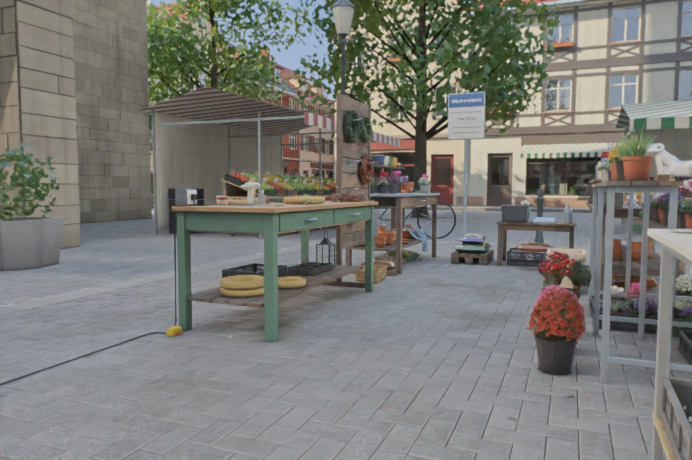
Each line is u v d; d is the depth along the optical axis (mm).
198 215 3327
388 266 5908
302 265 4543
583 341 3215
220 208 3212
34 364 2768
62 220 6441
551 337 2654
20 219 6689
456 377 2594
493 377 2598
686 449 1194
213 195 12241
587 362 2834
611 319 3311
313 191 11385
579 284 3272
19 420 2113
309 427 2050
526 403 2281
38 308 4058
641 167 2414
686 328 3293
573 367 2746
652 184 2314
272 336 3167
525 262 6337
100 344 3132
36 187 6068
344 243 5092
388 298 4450
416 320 3719
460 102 8900
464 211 9014
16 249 5902
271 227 3119
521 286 5029
